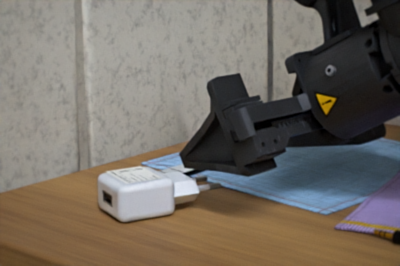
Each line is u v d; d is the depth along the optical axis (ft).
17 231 2.114
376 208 2.194
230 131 2.050
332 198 2.277
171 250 1.995
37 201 2.305
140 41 2.798
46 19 2.562
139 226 2.132
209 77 3.017
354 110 2.106
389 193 2.284
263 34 3.167
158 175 2.196
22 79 2.534
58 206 2.268
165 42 2.867
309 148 2.681
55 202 2.296
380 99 2.067
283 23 3.153
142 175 2.193
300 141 2.469
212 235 2.073
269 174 2.468
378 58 2.073
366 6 2.952
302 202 2.259
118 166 2.568
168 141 2.931
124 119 2.795
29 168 2.589
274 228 2.108
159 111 2.888
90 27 2.664
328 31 2.156
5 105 2.509
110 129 2.764
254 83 3.169
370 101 2.078
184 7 2.902
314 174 2.458
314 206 2.231
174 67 2.906
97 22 2.678
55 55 2.598
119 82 2.763
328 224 2.127
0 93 2.493
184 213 2.209
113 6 2.710
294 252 1.975
